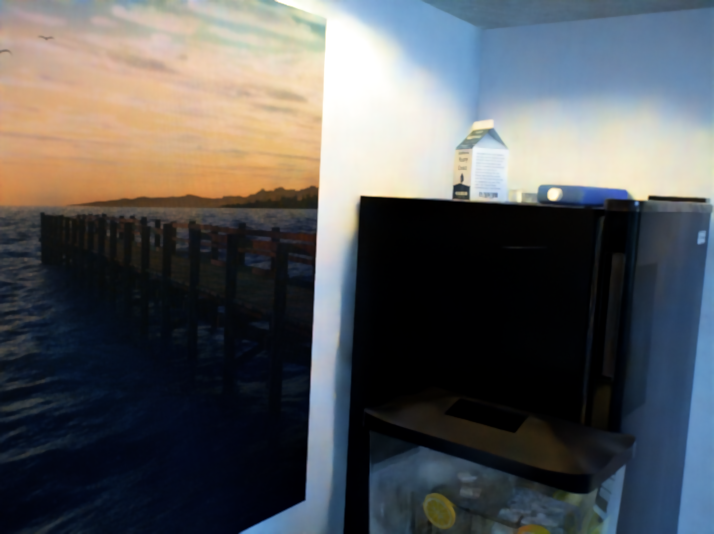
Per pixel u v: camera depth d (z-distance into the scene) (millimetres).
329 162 1253
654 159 1455
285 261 1130
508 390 1105
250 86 1028
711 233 1401
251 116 1036
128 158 876
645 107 1459
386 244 1229
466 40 1602
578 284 1027
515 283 1087
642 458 1131
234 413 1073
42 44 773
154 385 946
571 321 1037
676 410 1284
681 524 1467
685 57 1409
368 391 1272
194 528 1031
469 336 1141
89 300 853
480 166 1205
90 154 834
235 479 1090
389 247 1226
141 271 910
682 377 1293
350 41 1265
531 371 1079
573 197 1186
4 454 788
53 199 802
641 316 1040
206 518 1049
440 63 1522
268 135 1069
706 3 1352
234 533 1101
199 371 1007
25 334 793
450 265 1154
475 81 1657
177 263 955
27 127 769
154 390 947
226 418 1061
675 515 1372
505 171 1222
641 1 1360
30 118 771
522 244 1076
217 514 1066
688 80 1409
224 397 1053
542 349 1067
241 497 1105
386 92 1371
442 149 1567
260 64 1039
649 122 1456
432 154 1535
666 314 1154
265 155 1068
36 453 818
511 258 1089
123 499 924
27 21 757
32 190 781
